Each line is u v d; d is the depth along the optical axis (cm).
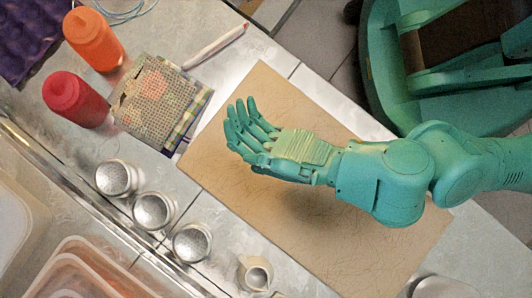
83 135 112.9
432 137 77.7
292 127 112.5
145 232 110.2
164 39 114.7
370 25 168.8
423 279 112.8
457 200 77.3
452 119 162.0
